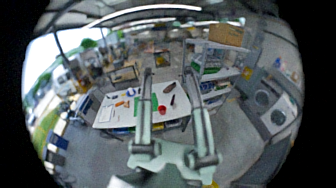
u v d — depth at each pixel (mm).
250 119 1224
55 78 2495
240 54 1709
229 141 1073
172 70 3592
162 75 3304
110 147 1207
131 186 132
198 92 431
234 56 3908
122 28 5030
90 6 1539
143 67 4217
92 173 652
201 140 300
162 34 12980
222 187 443
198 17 6704
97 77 2728
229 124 1356
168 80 2968
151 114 458
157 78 3152
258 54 1039
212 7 3500
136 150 305
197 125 348
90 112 1282
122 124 813
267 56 818
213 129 1373
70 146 933
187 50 6684
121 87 2912
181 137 1372
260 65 1106
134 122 834
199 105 419
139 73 3682
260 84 969
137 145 322
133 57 6367
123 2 2541
